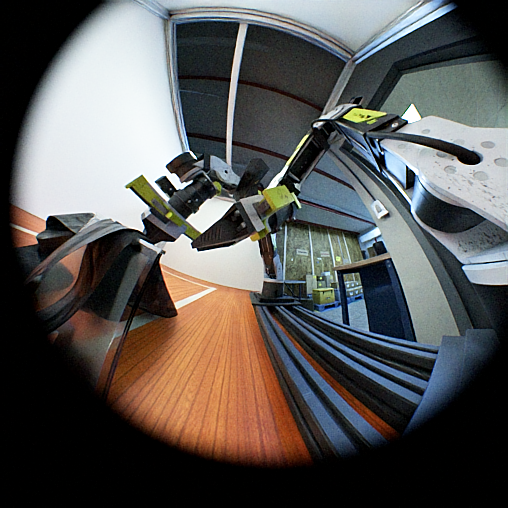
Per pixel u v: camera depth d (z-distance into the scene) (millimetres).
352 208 3411
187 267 545
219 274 608
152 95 208
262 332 119
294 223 4374
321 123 199
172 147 491
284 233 3891
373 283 592
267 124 1683
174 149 514
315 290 2053
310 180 2664
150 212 101
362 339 60
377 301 482
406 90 486
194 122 1554
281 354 57
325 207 3423
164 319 74
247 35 524
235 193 218
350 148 959
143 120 234
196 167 167
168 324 69
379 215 451
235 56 231
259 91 1218
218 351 60
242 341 93
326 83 1019
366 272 703
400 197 439
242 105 1400
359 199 3007
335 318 1142
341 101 1049
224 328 118
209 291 337
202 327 99
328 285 2523
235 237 93
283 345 76
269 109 1462
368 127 73
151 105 232
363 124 88
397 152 50
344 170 898
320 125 204
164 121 349
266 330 109
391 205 416
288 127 1704
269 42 619
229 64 839
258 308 211
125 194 257
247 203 103
